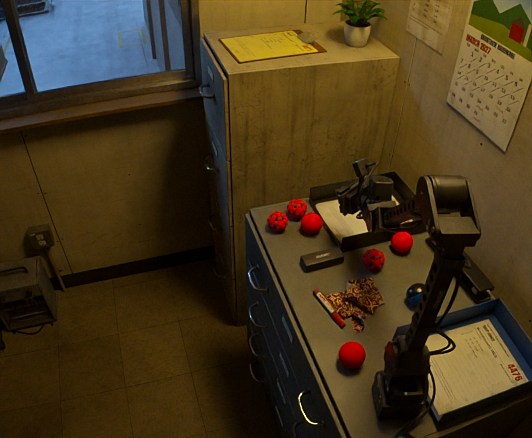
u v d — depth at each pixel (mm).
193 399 2008
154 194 2234
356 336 1219
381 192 1224
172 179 2209
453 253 776
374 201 1225
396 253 1446
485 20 1123
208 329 2289
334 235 1497
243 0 1746
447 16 1268
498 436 1273
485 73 1174
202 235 2508
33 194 2018
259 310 1684
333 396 1090
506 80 1106
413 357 955
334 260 1392
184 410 1967
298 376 1312
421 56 1439
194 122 2044
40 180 1985
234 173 1670
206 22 1762
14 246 2168
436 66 1378
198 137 2101
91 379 2057
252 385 2068
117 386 2038
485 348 1182
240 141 1588
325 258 1385
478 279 1291
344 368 1147
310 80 1510
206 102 1804
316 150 1714
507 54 1080
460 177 802
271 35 1656
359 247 1457
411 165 1639
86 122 1880
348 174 1844
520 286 1207
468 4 1172
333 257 1388
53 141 1886
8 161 1873
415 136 1576
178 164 2164
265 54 1521
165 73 1878
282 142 1644
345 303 1280
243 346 2221
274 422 1937
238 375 2104
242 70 1432
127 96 1861
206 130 1937
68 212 2144
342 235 1495
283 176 1749
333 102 1595
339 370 1143
